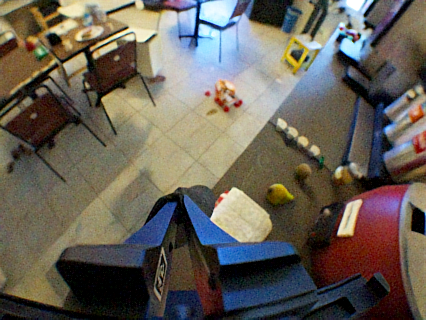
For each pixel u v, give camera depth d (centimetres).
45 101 75.9
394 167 44.1
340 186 53.7
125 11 271.0
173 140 157.4
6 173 120.8
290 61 222.2
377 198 27.9
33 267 94.9
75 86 174.3
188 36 230.7
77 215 119.2
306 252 43.3
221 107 180.4
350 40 109.3
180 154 152.4
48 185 124.6
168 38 230.9
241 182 50.3
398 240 18.9
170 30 242.9
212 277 5.0
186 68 202.2
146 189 136.0
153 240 6.8
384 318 17.4
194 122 168.3
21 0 132.3
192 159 151.7
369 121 67.6
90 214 121.3
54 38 93.4
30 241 102.6
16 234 101.8
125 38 148.1
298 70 235.5
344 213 34.1
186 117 169.8
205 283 6.4
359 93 80.5
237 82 201.2
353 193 53.8
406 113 47.5
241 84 200.5
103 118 159.3
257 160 53.9
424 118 38.5
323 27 243.4
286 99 68.1
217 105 181.0
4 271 86.8
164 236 7.3
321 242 34.5
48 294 89.2
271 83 209.8
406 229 18.6
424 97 43.1
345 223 31.0
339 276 27.3
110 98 170.8
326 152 59.2
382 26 52.4
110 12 259.3
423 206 19.5
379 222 23.7
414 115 42.2
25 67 84.9
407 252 16.9
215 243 6.9
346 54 89.8
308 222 47.2
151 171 142.9
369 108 72.4
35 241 103.6
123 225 122.2
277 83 211.8
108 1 234.8
